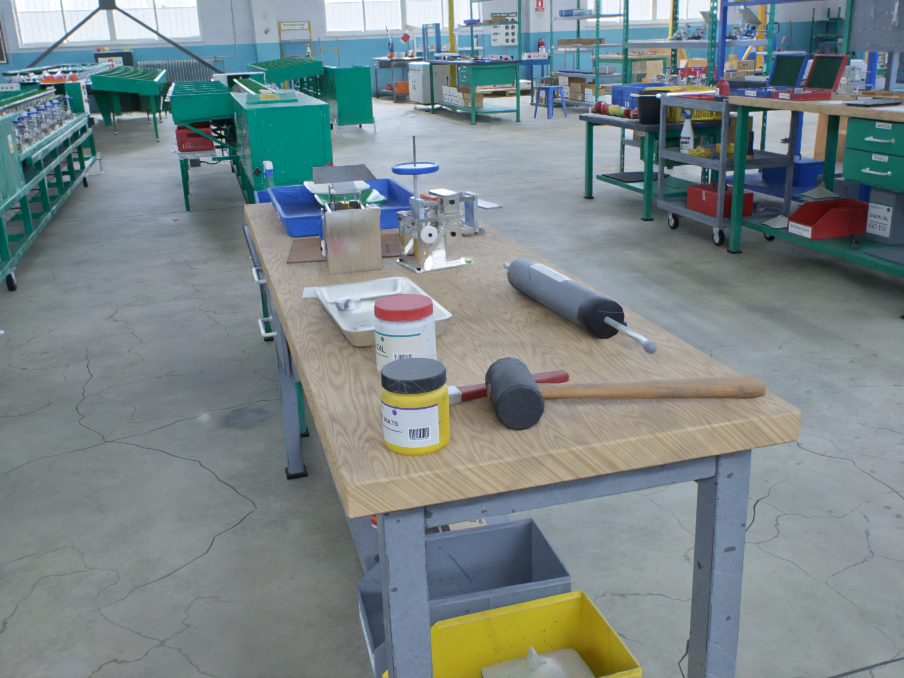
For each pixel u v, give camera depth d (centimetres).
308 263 175.7
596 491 100.0
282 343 202.3
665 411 101.6
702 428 97.6
